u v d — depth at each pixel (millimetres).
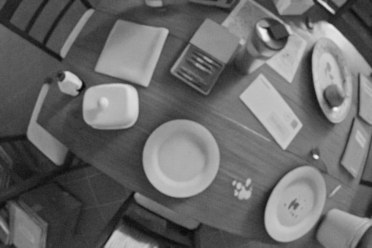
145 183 451
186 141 455
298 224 439
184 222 720
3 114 1192
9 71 1229
